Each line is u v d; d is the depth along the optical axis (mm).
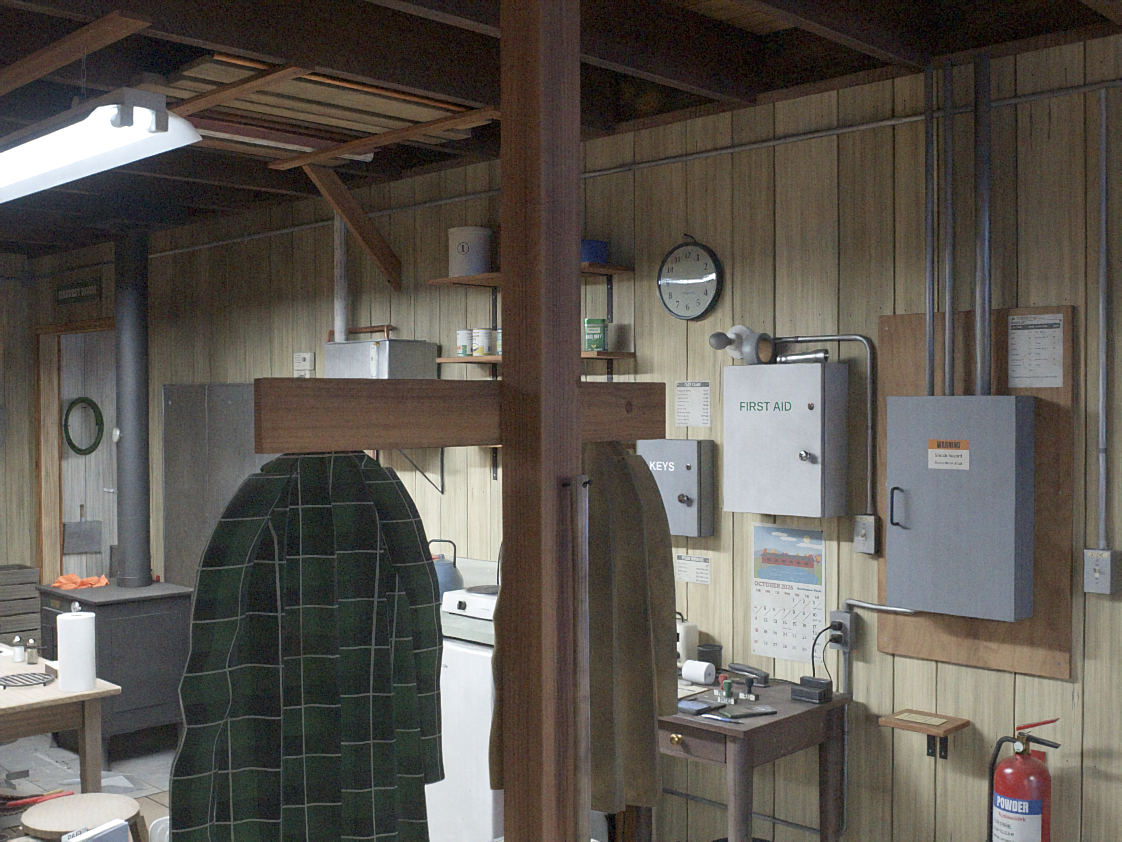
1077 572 3244
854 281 3708
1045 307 3276
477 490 4923
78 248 7474
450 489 5040
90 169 3458
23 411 8028
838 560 3768
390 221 5293
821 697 3584
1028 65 3314
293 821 1707
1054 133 3268
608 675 2123
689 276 4118
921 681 3570
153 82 3638
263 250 6003
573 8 1861
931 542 3387
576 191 1870
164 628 5592
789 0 3005
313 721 1718
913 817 3592
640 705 2202
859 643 3714
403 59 3693
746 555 4004
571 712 1874
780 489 3727
